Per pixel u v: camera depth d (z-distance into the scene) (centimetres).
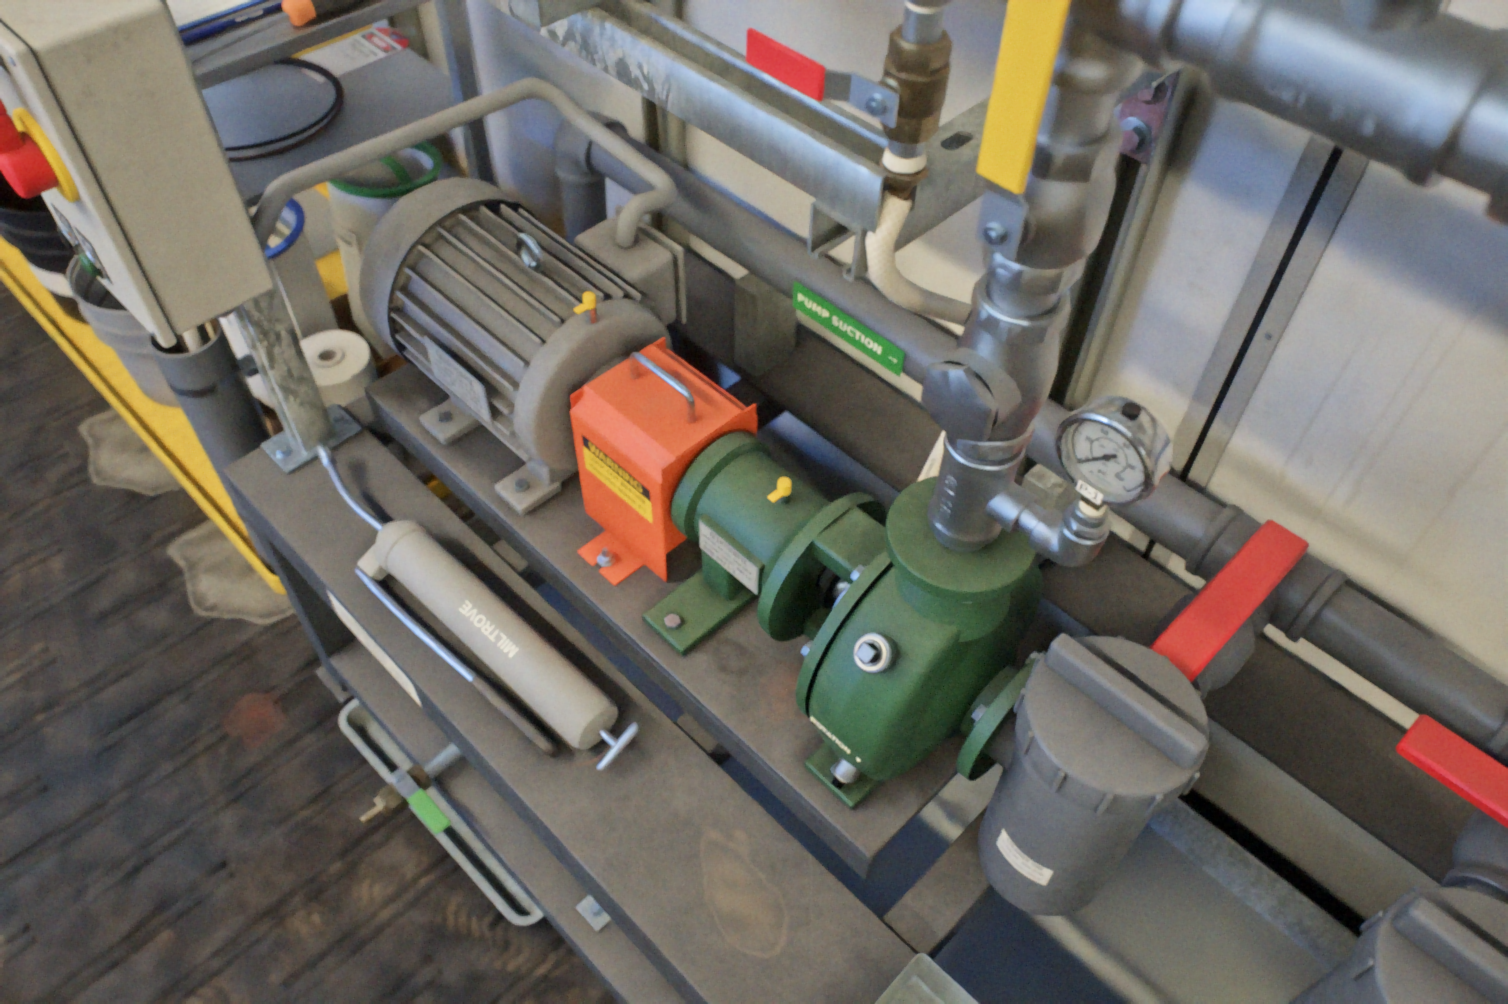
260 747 156.9
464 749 113.3
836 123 71.5
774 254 127.1
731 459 103.5
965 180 76.4
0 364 204.0
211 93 145.5
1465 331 91.5
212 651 166.6
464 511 184.3
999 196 57.7
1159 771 78.7
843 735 90.3
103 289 191.6
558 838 102.7
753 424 108.8
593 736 105.9
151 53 81.3
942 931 98.5
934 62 61.1
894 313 120.1
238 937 140.4
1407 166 44.3
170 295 93.0
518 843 138.4
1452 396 95.3
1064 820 84.6
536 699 106.9
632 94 156.9
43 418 195.8
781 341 140.4
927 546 82.6
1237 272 103.6
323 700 161.7
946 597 81.0
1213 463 117.4
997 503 76.9
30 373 202.7
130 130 83.3
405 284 120.1
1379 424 101.6
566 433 113.6
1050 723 80.9
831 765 100.9
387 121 142.2
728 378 179.9
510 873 138.8
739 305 134.9
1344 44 43.9
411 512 126.4
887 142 69.3
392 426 131.5
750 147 73.9
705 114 75.4
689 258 156.0
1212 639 90.7
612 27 77.7
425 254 117.4
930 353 117.1
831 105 71.6
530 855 137.5
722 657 109.3
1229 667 94.3
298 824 149.9
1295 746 109.9
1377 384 99.6
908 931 98.4
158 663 165.1
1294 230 97.1
